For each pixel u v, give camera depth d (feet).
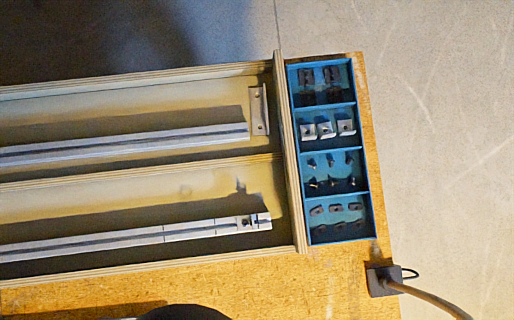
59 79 5.719
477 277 5.630
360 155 2.729
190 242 2.616
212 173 2.662
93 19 5.815
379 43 5.908
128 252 2.598
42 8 5.808
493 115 5.856
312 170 2.710
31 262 2.575
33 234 2.591
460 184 5.747
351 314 2.642
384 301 2.656
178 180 2.651
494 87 5.896
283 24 5.892
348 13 5.937
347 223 2.683
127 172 2.607
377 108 5.815
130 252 2.599
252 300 2.631
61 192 2.621
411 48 5.915
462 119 5.837
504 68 5.928
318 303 2.642
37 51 5.747
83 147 2.597
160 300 2.614
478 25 5.979
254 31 5.869
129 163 2.652
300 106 2.748
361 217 2.690
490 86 5.896
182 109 2.696
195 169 2.631
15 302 2.587
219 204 2.644
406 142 5.781
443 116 5.833
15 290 2.594
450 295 5.596
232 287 2.635
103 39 5.792
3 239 2.583
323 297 2.646
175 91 2.706
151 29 5.827
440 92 5.865
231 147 2.682
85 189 2.628
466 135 5.816
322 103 2.755
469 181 5.755
